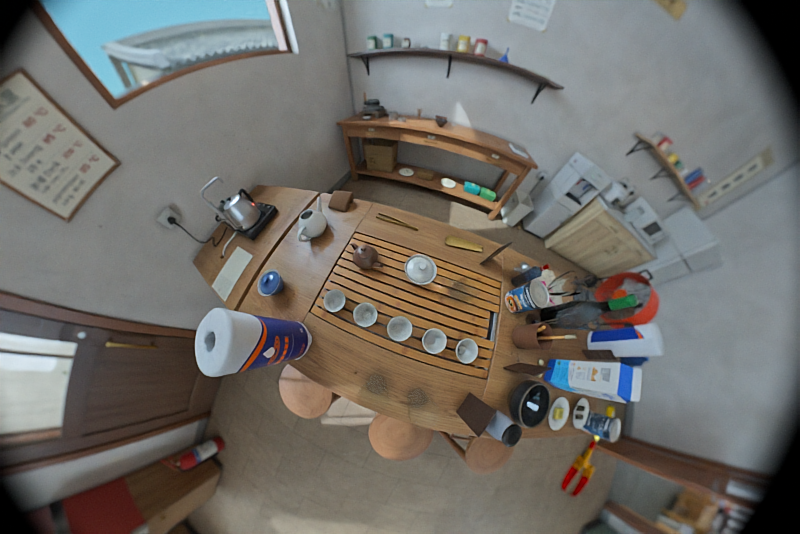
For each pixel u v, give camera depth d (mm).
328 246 509
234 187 632
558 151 760
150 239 266
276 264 479
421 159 1605
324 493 395
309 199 638
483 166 1343
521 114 712
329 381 319
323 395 490
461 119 1016
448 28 362
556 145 732
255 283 445
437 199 1631
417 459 566
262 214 549
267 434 589
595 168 496
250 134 557
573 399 217
